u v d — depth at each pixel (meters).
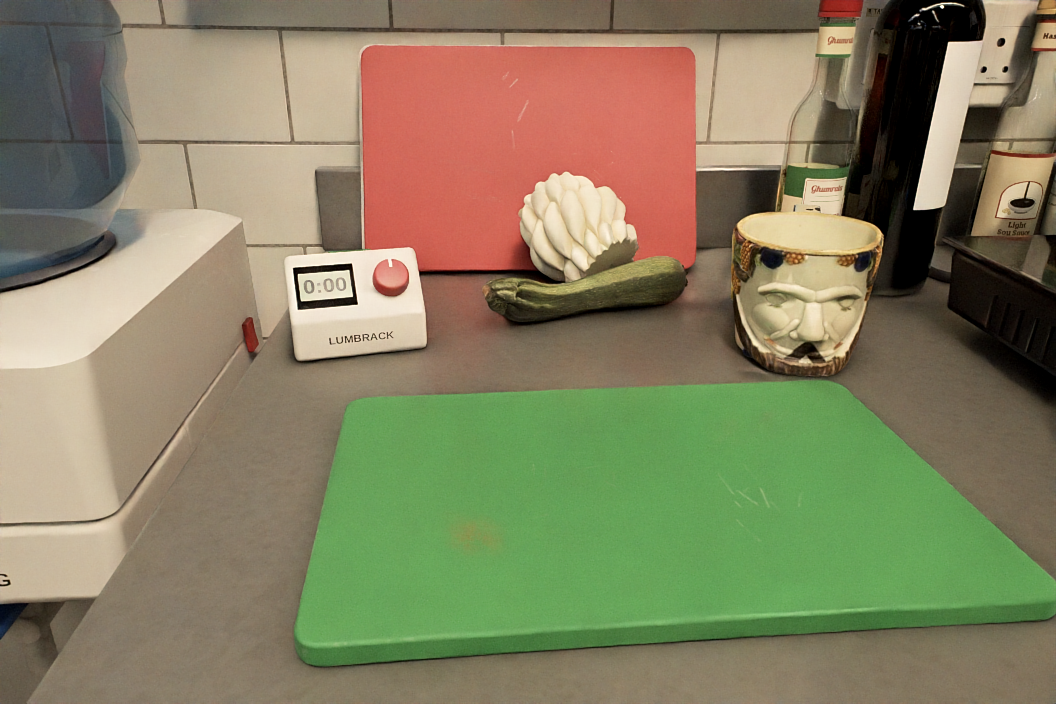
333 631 0.293
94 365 0.425
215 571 0.340
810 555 0.335
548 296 0.597
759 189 0.778
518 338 0.580
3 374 0.405
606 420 0.443
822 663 0.295
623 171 0.719
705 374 0.525
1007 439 0.449
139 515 0.477
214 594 0.327
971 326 0.607
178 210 0.678
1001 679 0.290
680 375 0.524
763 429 0.435
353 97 0.745
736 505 0.368
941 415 0.475
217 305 0.617
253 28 0.719
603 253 0.629
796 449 0.415
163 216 0.659
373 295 0.545
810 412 0.453
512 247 0.716
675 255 0.723
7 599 0.461
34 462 0.425
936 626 0.314
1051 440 0.449
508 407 0.456
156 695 0.280
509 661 0.294
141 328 0.482
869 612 0.306
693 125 0.721
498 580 0.319
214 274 0.611
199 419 0.576
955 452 0.436
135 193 0.772
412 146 0.710
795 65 0.753
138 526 0.476
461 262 0.714
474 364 0.538
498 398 0.467
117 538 0.453
